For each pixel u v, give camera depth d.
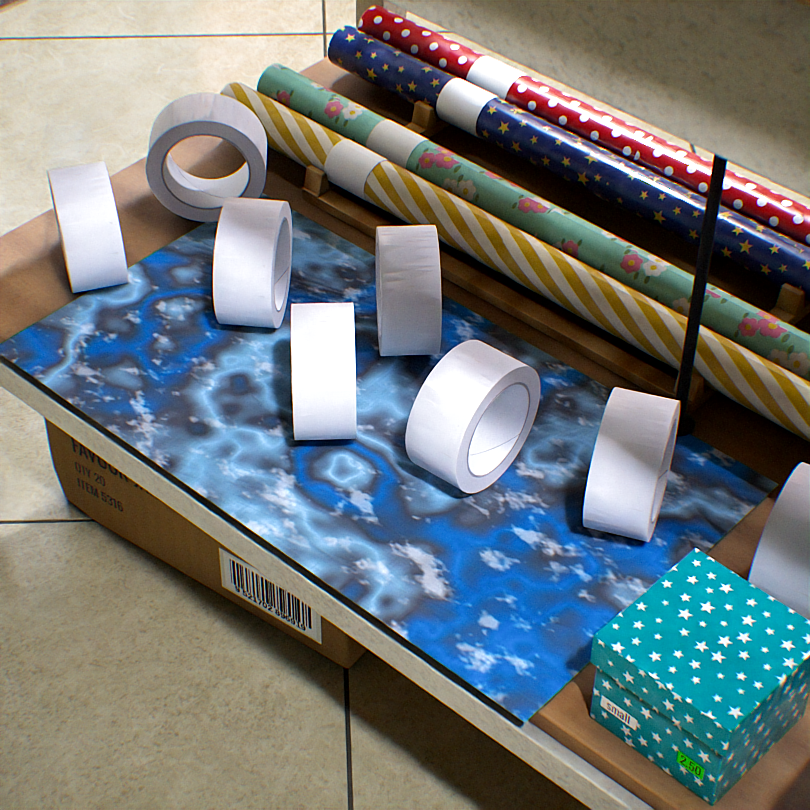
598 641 1.137
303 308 1.351
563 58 0.860
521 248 1.500
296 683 1.543
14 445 1.763
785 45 0.765
